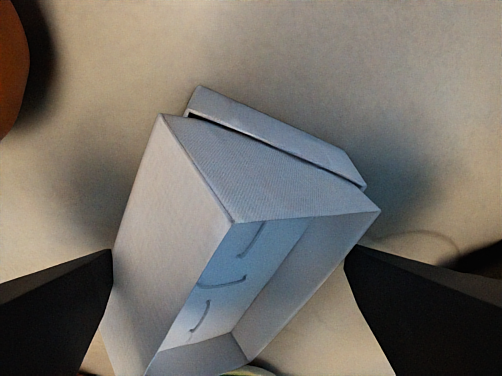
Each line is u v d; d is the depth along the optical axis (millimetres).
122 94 102
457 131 114
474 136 116
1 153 109
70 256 136
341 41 97
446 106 109
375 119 111
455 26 95
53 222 126
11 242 131
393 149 117
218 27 94
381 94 106
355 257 94
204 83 102
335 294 156
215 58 98
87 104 103
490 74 103
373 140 115
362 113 109
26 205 121
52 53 93
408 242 141
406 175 123
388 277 76
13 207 122
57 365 60
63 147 110
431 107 109
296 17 93
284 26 94
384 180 124
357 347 184
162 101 104
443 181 126
